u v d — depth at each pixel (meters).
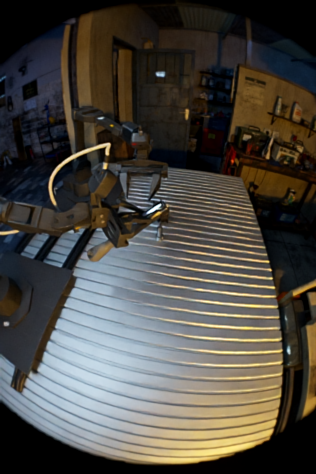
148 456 0.167
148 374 0.367
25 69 2.045
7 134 3.416
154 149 2.755
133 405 0.300
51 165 3.335
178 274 0.596
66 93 1.138
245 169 2.000
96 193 0.292
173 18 1.489
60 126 3.303
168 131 2.516
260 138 1.473
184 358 0.401
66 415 0.241
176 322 0.485
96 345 0.424
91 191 0.296
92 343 0.427
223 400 0.305
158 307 0.521
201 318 0.485
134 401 0.309
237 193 0.992
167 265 0.624
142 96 2.144
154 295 0.551
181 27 1.972
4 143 3.630
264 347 0.405
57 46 1.792
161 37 2.247
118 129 0.530
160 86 2.008
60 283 0.508
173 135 2.562
